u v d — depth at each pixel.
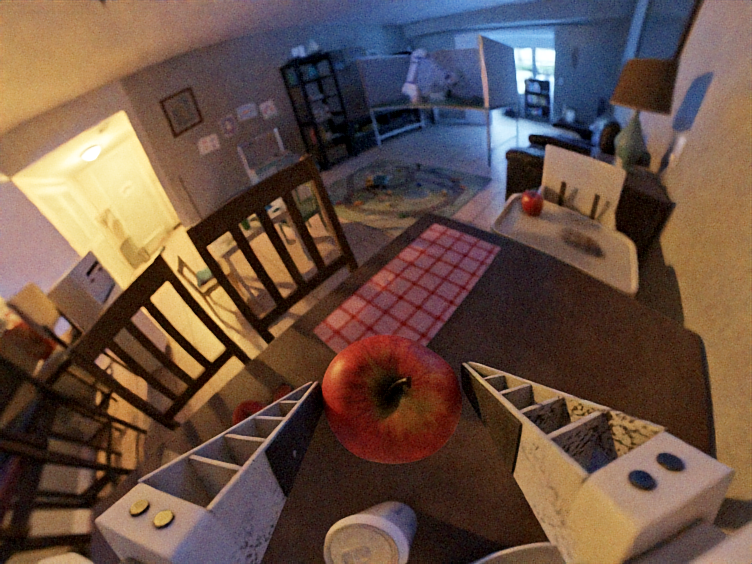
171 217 3.692
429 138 3.778
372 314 0.469
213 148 2.451
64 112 0.931
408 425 0.085
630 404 0.216
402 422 0.086
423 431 0.084
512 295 0.428
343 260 0.892
